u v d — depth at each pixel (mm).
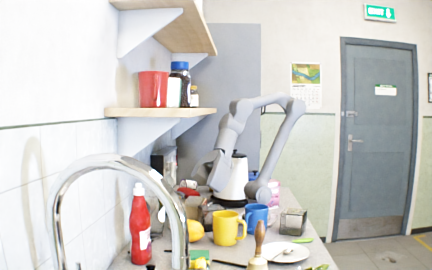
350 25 3219
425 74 3180
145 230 902
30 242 503
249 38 1911
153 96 908
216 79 1937
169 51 1733
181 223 451
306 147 3319
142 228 894
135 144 979
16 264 448
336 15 3224
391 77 3244
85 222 744
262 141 3346
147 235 919
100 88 859
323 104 3285
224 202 1501
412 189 3268
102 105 877
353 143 3315
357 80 3275
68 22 657
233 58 1924
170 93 1034
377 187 3315
